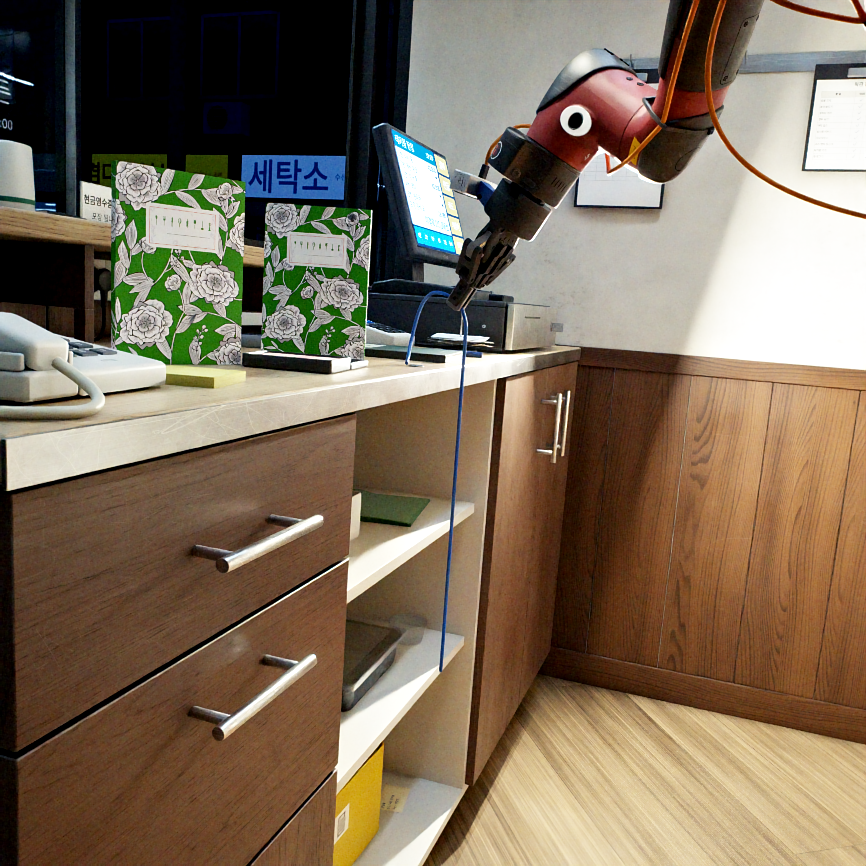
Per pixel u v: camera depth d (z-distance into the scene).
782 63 1.960
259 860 0.801
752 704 2.182
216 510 0.660
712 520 2.160
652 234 2.115
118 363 0.656
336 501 0.869
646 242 2.122
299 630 0.824
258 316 1.682
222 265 0.940
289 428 0.759
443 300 1.612
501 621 1.665
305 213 1.148
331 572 0.878
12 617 0.478
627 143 0.911
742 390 2.093
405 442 1.544
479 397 1.483
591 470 2.251
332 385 0.827
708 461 2.144
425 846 1.425
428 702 1.600
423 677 1.373
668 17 0.803
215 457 0.650
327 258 1.157
